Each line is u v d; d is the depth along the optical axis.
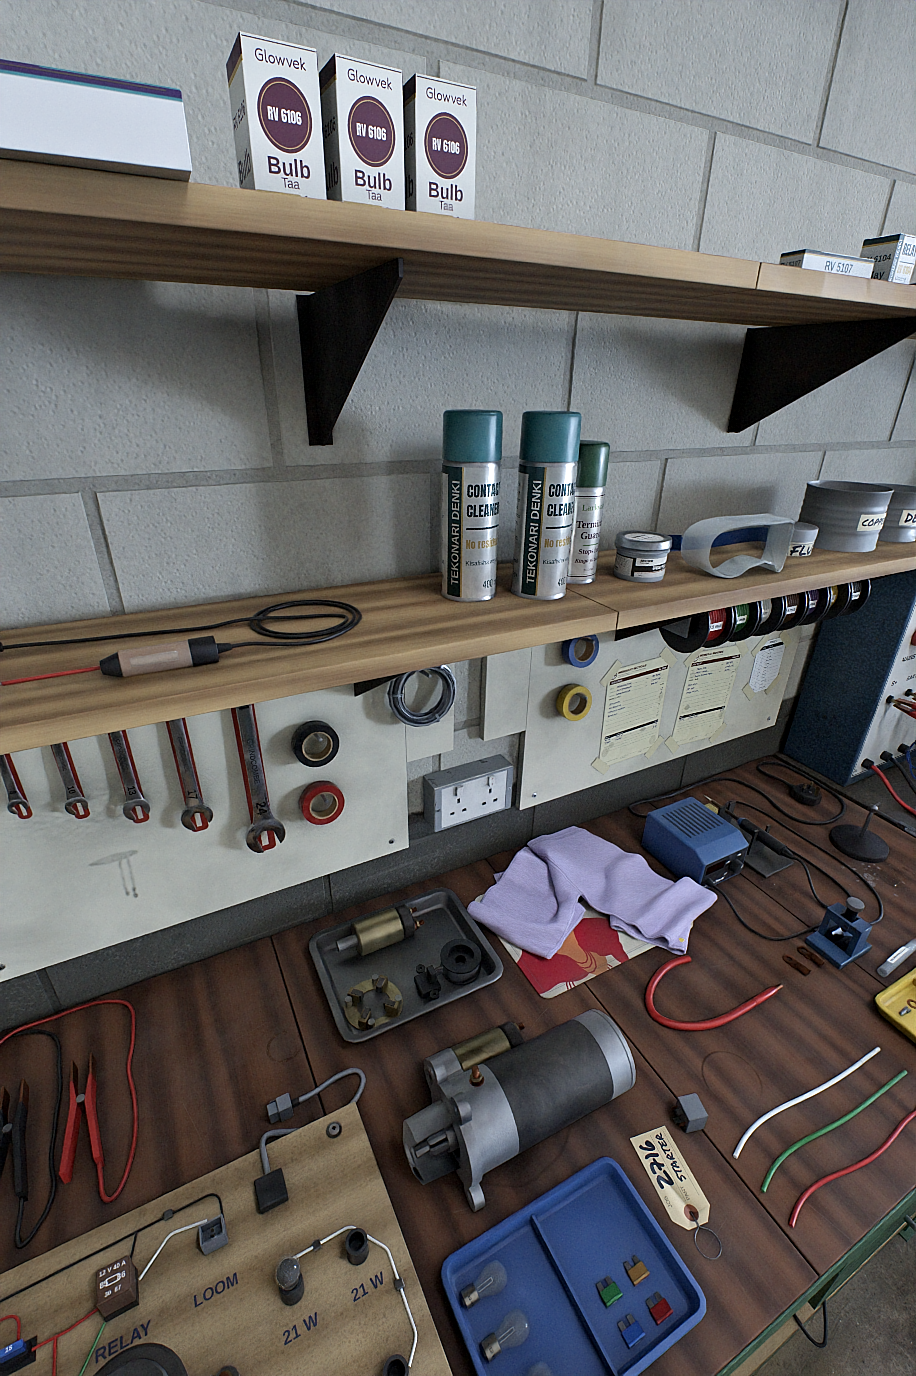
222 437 0.657
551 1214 0.642
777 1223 0.639
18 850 0.718
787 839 1.189
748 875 1.100
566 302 0.667
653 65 0.701
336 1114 0.707
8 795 0.674
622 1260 0.607
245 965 0.920
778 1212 0.647
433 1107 0.666
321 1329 0.543
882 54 0.832
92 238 0.384
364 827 0.950
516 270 0.483
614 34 0.669
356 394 0.702
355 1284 0.571
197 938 0.914
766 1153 0.698
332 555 0.766
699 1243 0.623
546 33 0.638
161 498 0.653
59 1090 0.747
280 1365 0.521
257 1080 0.767
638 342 0.842
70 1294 0.560
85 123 0.304
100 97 0.303
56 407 0.581
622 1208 0.647
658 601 0.707
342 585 0.749
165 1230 0.606
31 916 0.759
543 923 0.975
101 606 0.669
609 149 0.718
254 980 0.897
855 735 1.298
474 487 0.640
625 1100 0.750
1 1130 0.688
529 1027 0.836
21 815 0.703
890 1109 0.741
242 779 0.817
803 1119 0.731
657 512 0.991
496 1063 0.698
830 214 0.904
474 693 0.967
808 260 0.652
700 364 0.906
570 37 0.650
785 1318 0.585
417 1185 0.668
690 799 1.162
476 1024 0.839
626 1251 0.614
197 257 0.443
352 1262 0.581
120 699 0.477
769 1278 0.598
